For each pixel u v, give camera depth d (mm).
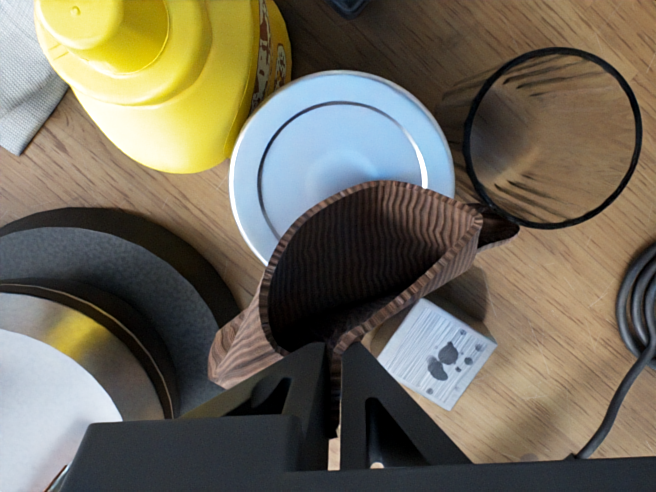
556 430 328
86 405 208
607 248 309
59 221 270
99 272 267
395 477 72
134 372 220
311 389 102
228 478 72
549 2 283
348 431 106
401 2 279
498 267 308
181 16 130
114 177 288
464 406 323
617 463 72
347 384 115
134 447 76
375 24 281
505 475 71
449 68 287
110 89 133
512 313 313
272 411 108
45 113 279
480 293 310
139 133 161
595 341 319
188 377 279
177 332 275
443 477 71
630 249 310
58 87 277
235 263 300
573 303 314
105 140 285
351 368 119
